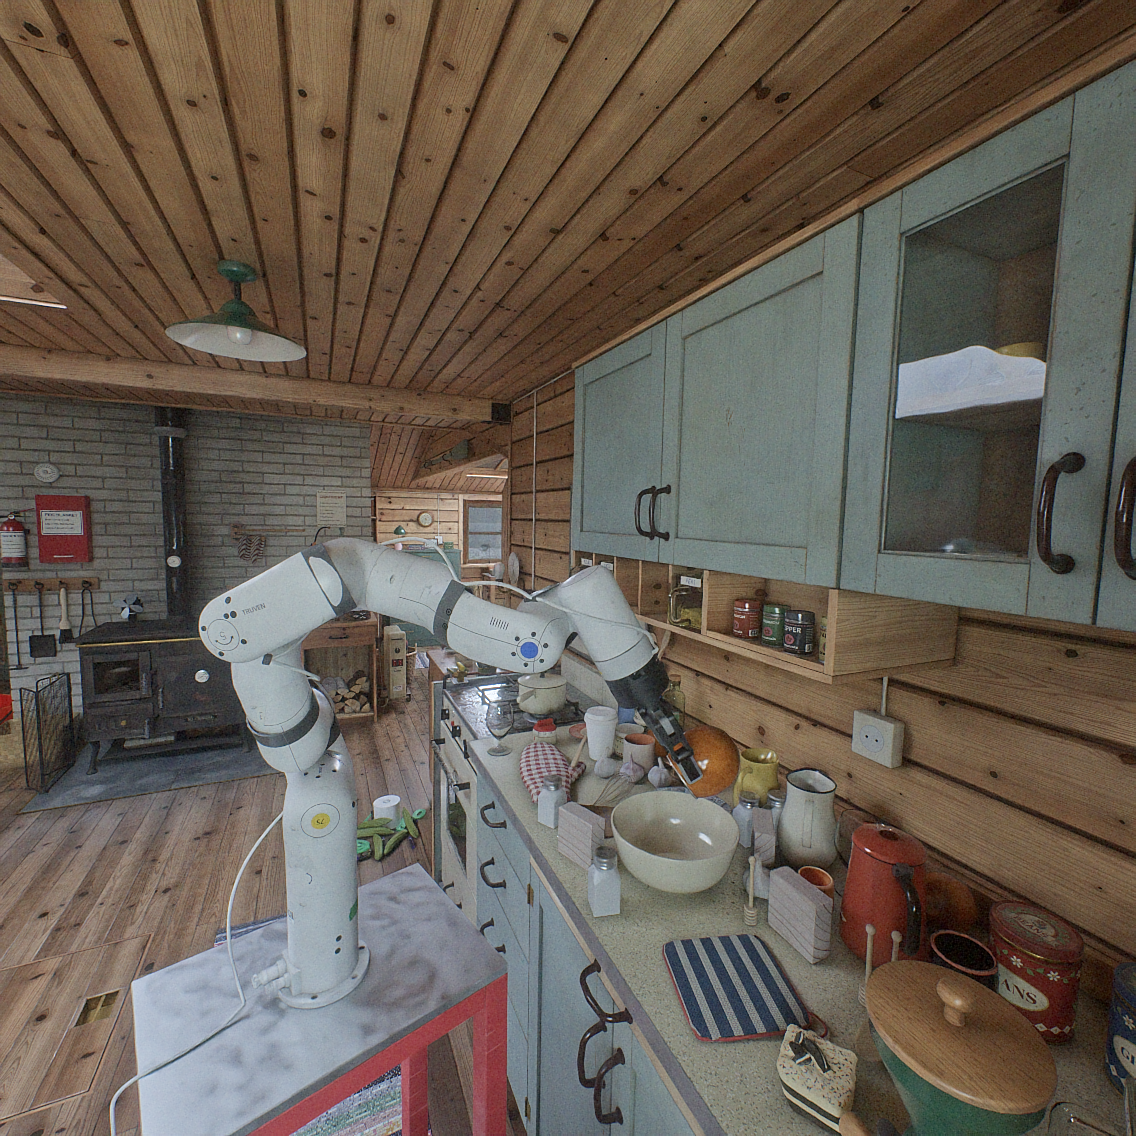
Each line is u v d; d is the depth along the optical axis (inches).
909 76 30.47
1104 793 29.89
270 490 156.49
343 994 30.82
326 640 150.19
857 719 42.16
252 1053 27.55
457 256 53.31
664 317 45.65
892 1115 23.77
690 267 54.03
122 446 141.54
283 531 157.39
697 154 37.10
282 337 54.20
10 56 30.54
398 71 30.65
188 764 130.03
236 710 135.06
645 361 49.32
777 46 28.55
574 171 39.19
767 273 35.46
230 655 25.15
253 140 36.61
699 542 42.37
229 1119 24.54
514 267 54.51
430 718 115.05
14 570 135.03
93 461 139.33
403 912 37.50
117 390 115.13
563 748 60.80
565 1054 41.74
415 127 35.08
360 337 78.01
